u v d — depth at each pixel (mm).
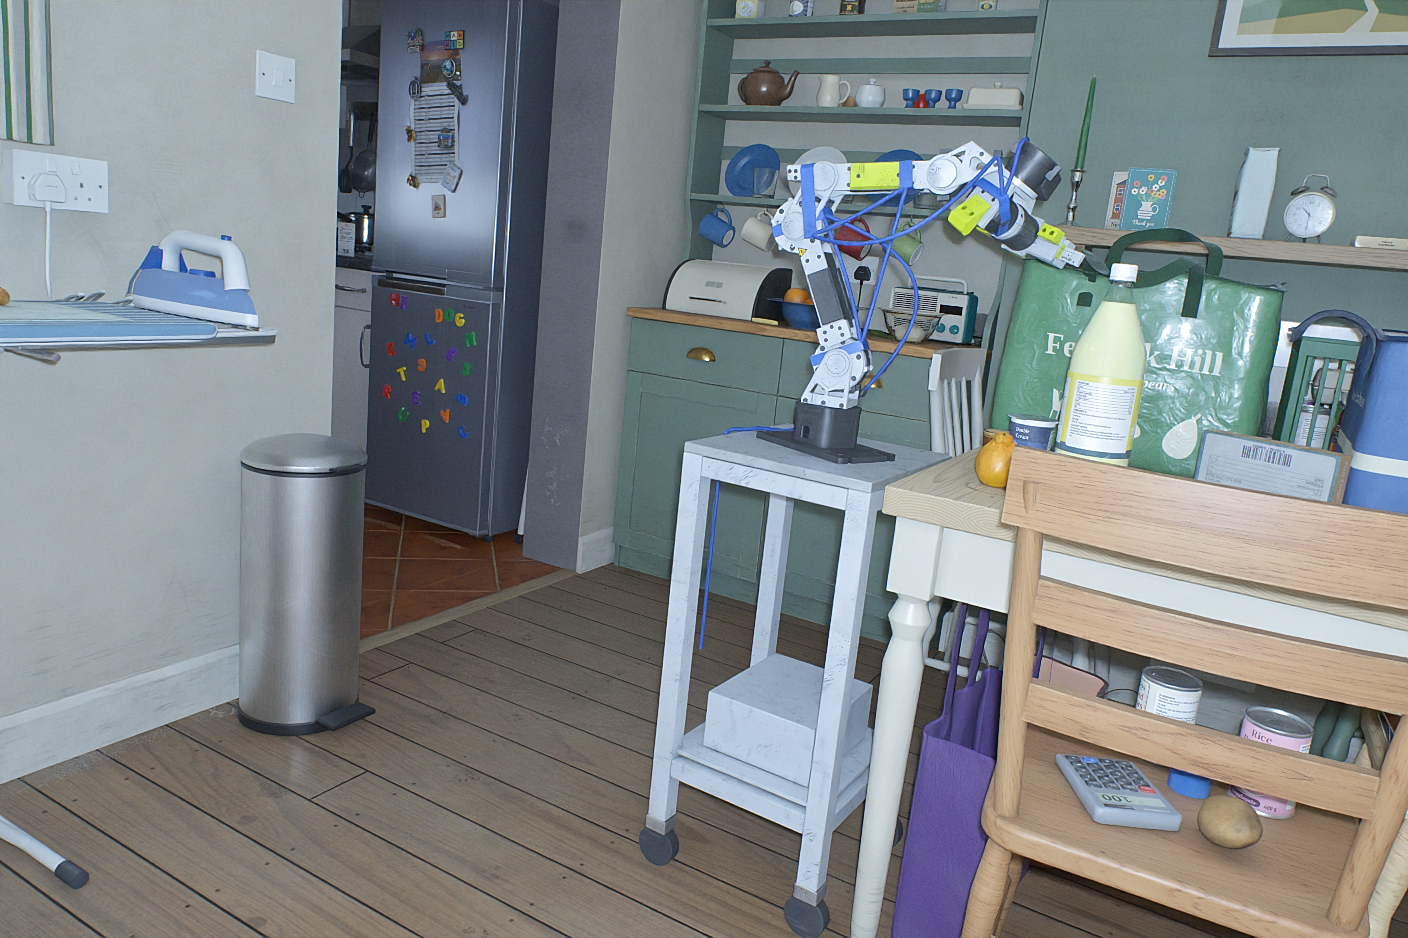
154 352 1868
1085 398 1361
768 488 1504
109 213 1752
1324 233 2279
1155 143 2431
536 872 1663
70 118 1670
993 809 1140
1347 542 865
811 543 2923
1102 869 1065
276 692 1993
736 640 2769
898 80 3080
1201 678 2511
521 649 2559
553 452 3192
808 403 1600
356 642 2096
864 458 1550
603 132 2951
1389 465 1403
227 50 1882
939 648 2849
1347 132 2235
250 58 1924
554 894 1612
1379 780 934
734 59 3315
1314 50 2234
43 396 1714
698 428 3072
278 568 1942
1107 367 1341
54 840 1620
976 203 1462
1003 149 2947
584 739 2126
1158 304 1664
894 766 1461
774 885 1694
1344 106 2232
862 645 2829
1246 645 935
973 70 2932
